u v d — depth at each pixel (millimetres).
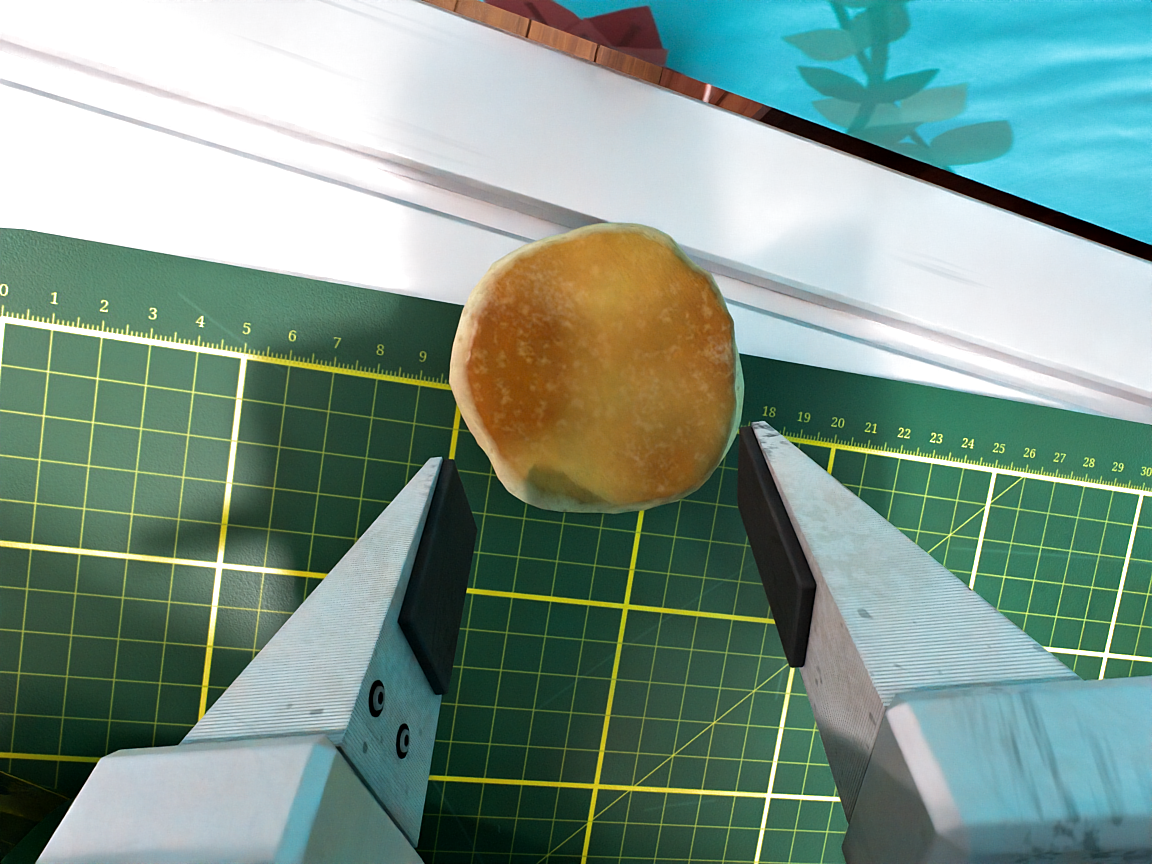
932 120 141
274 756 53
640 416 115
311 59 136
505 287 109
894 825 51
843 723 65
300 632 70
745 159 153
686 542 156
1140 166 137
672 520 155
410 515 87
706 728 162
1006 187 161
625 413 115
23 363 131
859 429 161
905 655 57
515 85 143
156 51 132
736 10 121
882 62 125
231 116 140
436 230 144
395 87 139
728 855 166
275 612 143
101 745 140
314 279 138
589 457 115
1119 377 174
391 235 142
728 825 166
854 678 60
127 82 135
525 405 113
